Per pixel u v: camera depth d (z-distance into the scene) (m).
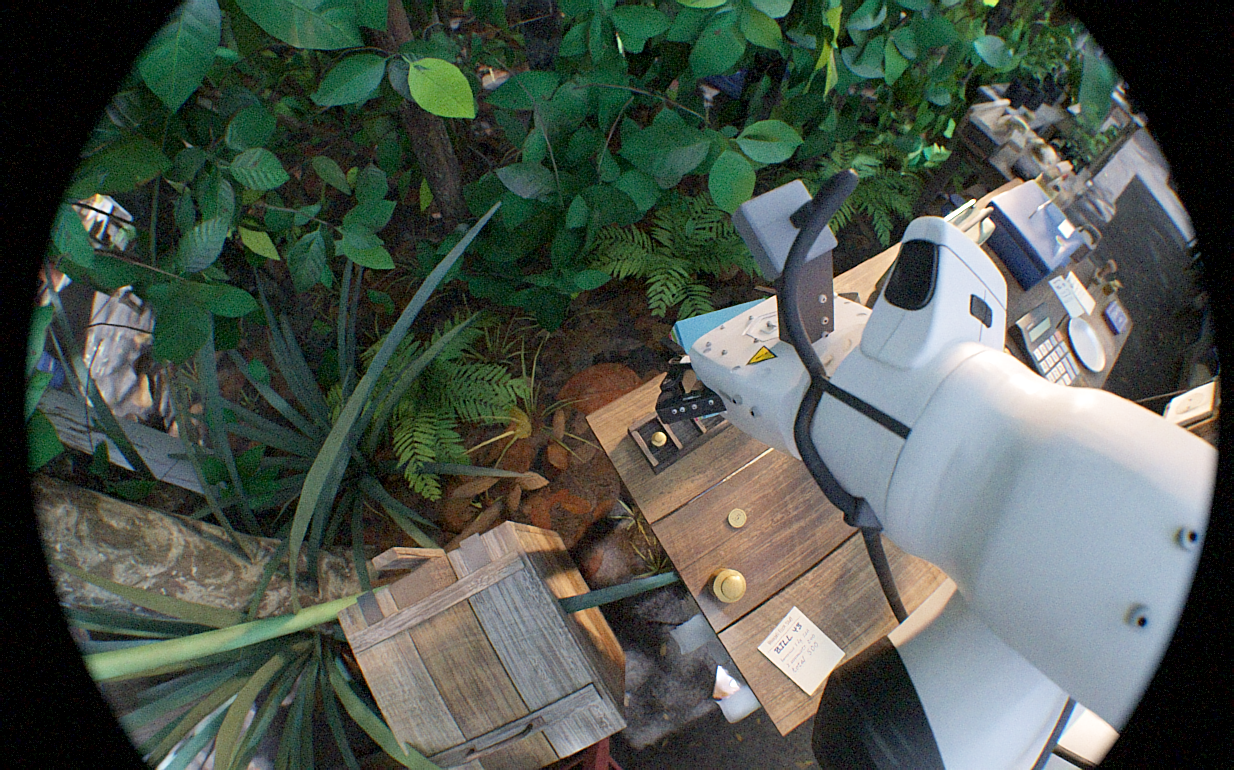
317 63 1.424
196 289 0.384
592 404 1.387
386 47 0.572
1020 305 0.638
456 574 0.689
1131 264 1.712
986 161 1.039
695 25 0.671
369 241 0.584
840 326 0.207
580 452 1.348
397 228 1.586
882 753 0.111
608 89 0.813
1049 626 0.070
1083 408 0.080
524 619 0.663
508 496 1.266
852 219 1.683
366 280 1.549
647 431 0.556
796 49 0.908
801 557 0.505
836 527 0.516
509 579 0.686
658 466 0.523
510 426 1.334
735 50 0.708
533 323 1.510
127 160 0.258
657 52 1.064
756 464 0.547
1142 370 1.433
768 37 0.662
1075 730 0.205
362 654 0.633
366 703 0.870
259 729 0.764
